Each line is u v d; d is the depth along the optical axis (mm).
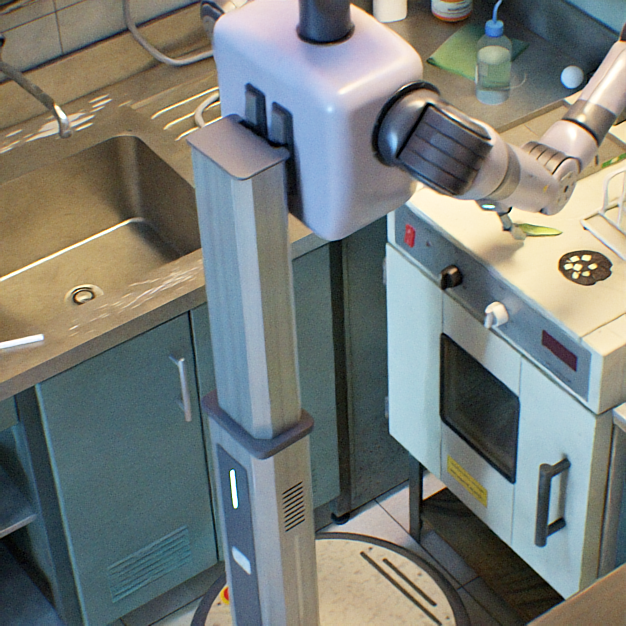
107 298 3045
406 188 2461
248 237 2419
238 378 2633
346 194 2375
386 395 3430
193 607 3610
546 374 2901
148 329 3029
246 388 2625
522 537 3203
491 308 2910
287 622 2951
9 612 3427
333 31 2355
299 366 3361
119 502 3262
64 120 3050
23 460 3265
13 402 2985
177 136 3413
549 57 3545
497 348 2991
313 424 2706
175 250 3465
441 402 3242
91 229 3495
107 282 3401
